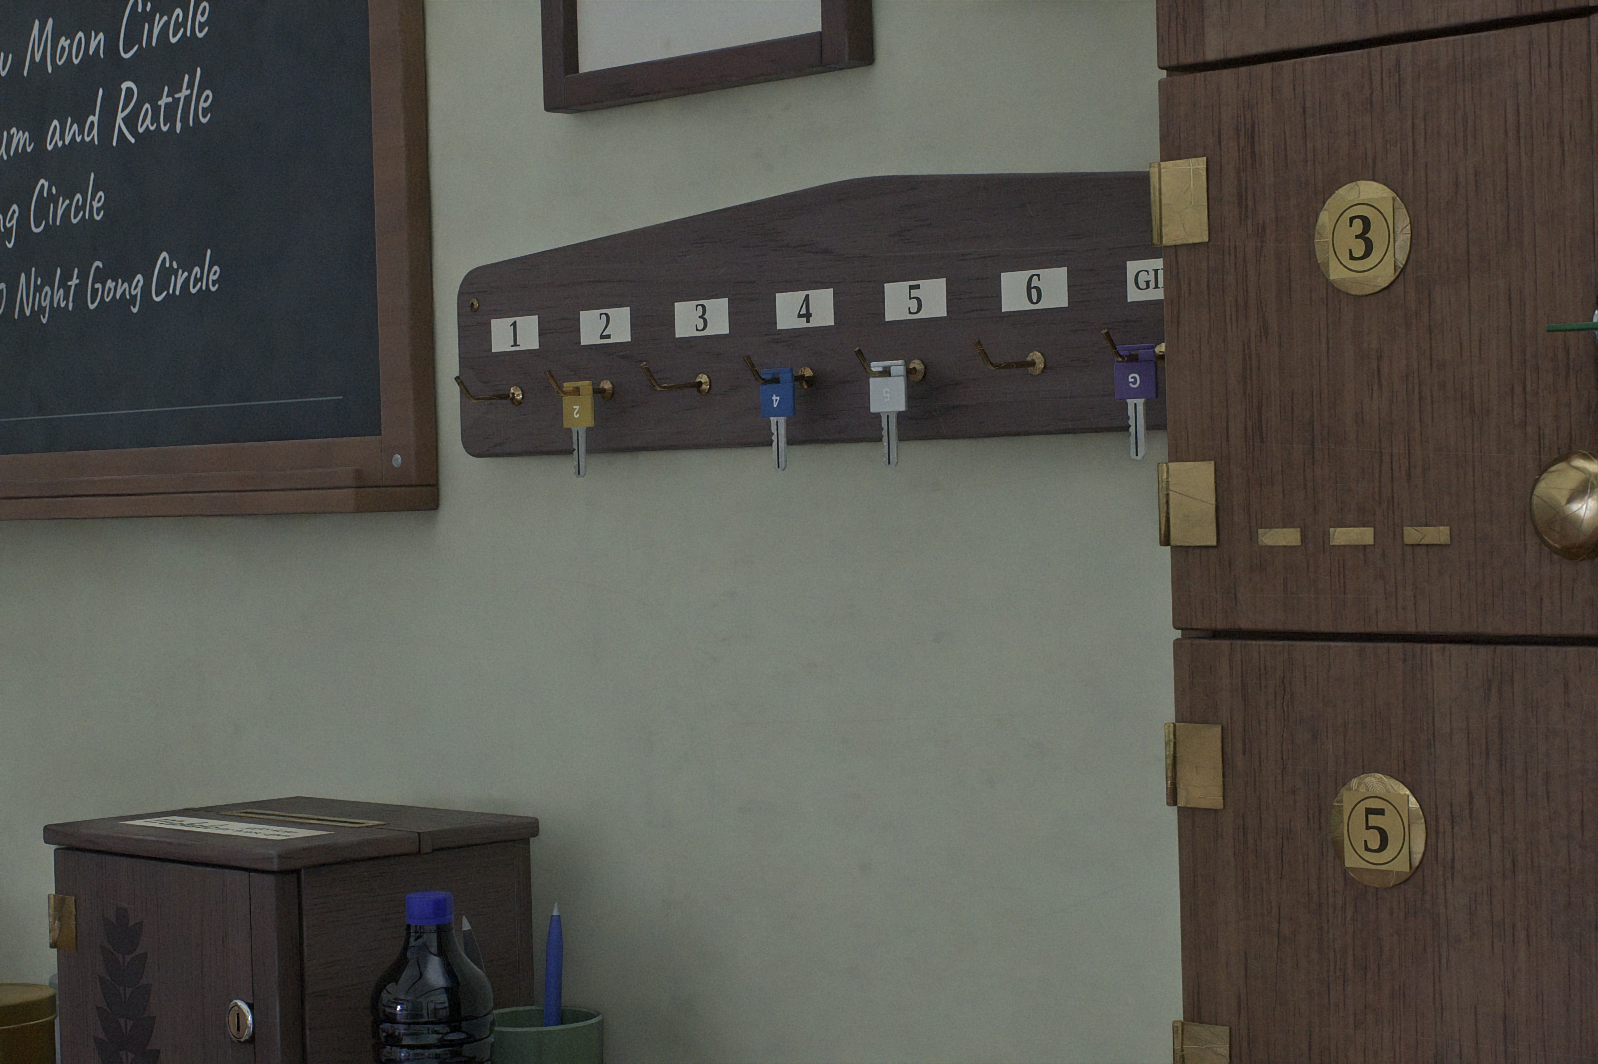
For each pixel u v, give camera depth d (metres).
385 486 1.768
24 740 2.094
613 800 1.664
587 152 1.661
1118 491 1.408
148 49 1.935
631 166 1.637
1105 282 1.385
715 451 1.598
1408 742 1.025
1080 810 1.430
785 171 1.554
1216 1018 1.086
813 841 1.556
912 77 1.490
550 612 1.696
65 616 2.051
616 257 1.619
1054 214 1.405
